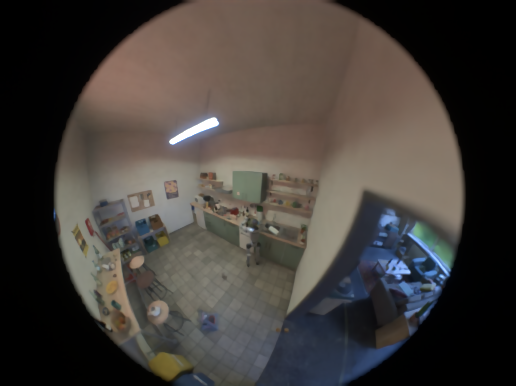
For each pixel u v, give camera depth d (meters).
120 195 1.233
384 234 2.008
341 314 0.855
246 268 2.019
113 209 1.070
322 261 0.736
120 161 1.115
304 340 0.618
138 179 1.627
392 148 0.188
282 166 2.094
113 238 0.895
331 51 0.236
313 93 0.799
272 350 0.532
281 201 2.115
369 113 0.286
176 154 2.478
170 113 1.133
